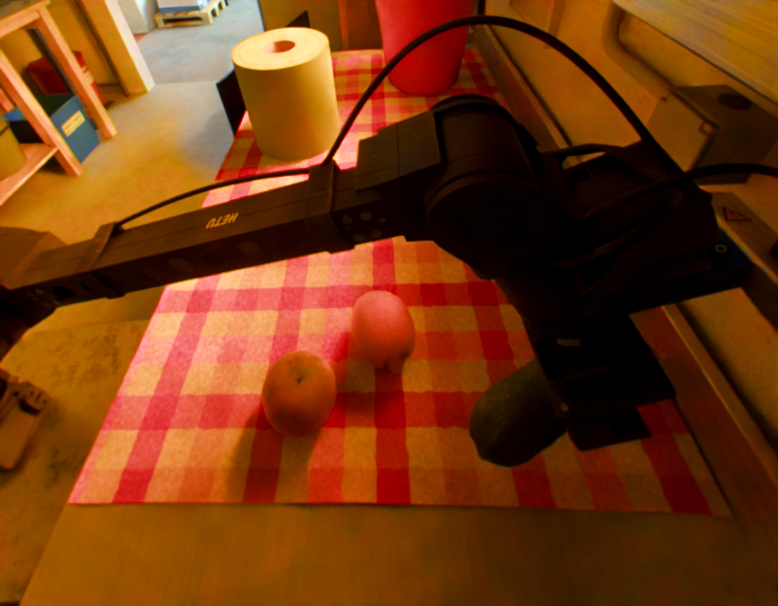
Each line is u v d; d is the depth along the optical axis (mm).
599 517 352
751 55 96
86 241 288
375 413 426
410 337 438
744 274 213
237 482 388
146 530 368
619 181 203
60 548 362
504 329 488
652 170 184
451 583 327
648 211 184
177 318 534
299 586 332
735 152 330
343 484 378
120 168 2248
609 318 246
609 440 239
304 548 350
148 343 509
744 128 317
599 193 205
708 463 370
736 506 341
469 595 321
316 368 413
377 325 436
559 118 714
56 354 703
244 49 739
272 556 348
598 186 208
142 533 366
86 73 2621
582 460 381
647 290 232
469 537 348
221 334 511
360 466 389
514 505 360
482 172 172
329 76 748
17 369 687
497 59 963
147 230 266
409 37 850
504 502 362
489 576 329
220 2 4467
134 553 356
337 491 374
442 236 188
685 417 396
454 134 196
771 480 308
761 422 348
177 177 2143
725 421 348
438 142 196
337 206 207
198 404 447
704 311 405
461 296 527
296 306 534
